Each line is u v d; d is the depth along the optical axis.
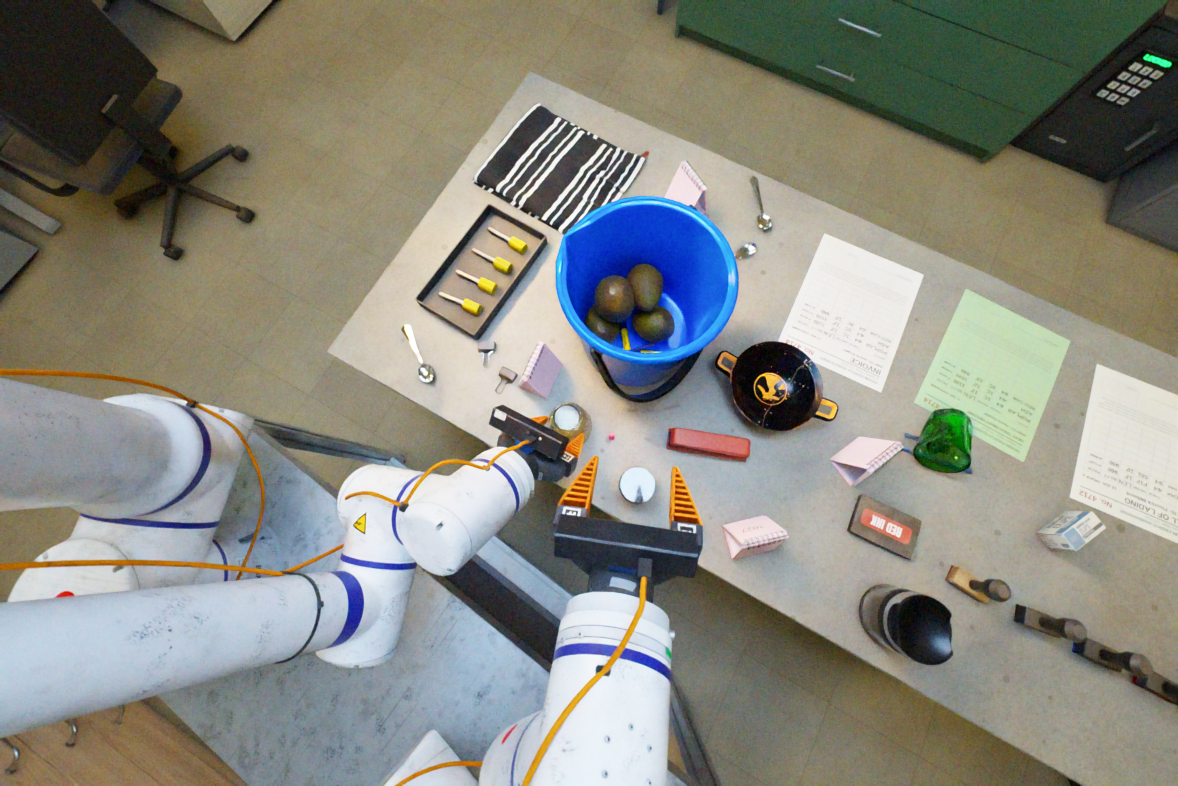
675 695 1.276
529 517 1.754
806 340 0.976
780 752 1.557
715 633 1.649
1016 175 2.112
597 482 0.907
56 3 1.302
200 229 2.078
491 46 2.326
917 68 1.908
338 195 2.117
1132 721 0.798
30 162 1.636
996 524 0.881
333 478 1.797
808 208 1.056
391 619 0.634
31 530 1.758
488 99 2.244
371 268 2.022
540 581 1.559
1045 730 0.796
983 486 0.898
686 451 0.913
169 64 2.316
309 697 0.837
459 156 2.164
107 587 0.622
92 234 2.077
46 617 0.344
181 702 0.837
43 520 1.767
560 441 0.701
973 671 0.819
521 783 0.372
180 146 2.192
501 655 0.852
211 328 1.958
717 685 1.608
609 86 2.258
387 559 0.636
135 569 0.641
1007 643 0.830
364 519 0.644
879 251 1.027
